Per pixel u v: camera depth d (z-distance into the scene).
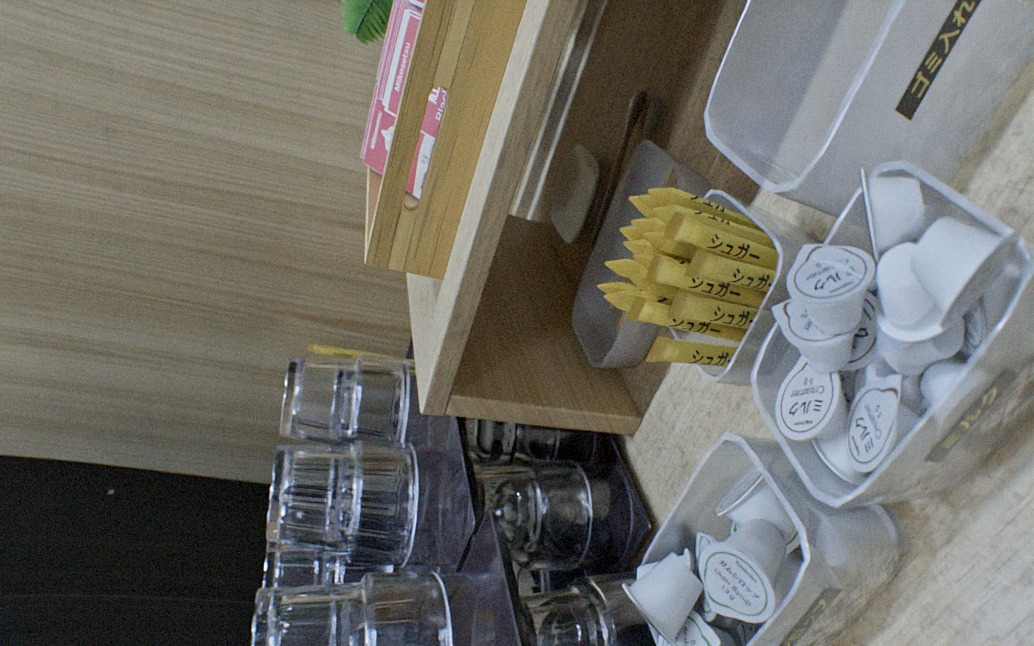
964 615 0.207
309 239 0.714
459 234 0.356
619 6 0.600
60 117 0.552
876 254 0.178
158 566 0.567
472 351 0.439
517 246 0.631
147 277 0.675
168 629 0.523
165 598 0.545
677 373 0.422
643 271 0.287
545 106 0.706
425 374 0.388
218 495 0.669
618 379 0.489
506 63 0.314
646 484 0.437
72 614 0.496
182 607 0.546
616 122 0.571
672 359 0.253
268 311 0.751
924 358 0.181
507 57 0.313
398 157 0.327
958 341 0.175
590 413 0.435
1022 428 0.199
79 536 0.553
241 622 0.561
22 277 0.627
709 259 0.231
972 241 0.140
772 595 0.202
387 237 0.352
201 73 0.574
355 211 0.712
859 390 0.221
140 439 0.801
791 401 0.223
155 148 0.599
